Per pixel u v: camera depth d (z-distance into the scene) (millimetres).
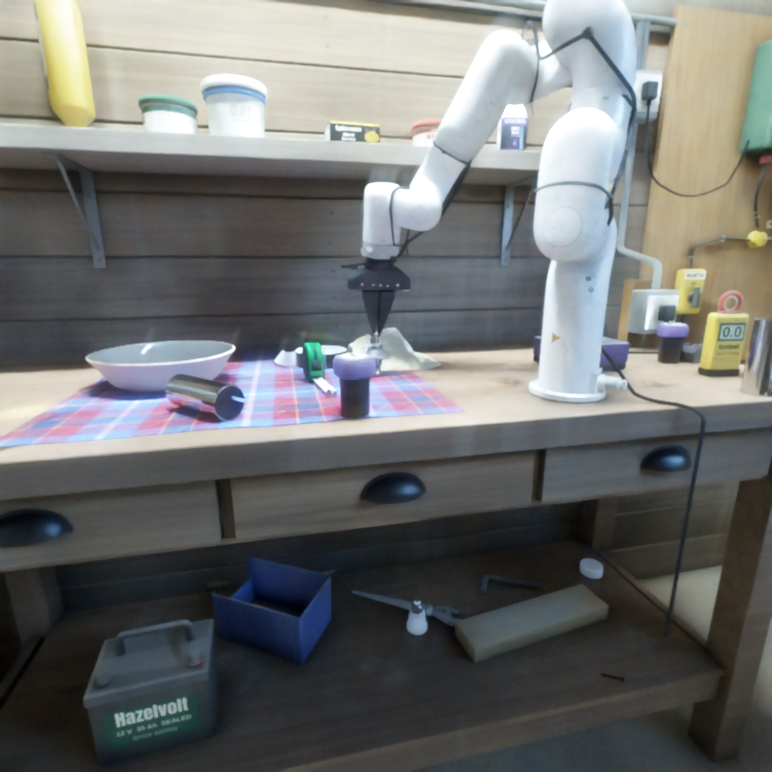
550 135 641
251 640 1051
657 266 1171
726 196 1333
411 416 683
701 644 1085
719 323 887
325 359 894
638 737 1103
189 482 641
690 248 1349
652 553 1638
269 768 805
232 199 1076
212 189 1063
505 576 1302
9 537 582
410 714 901
